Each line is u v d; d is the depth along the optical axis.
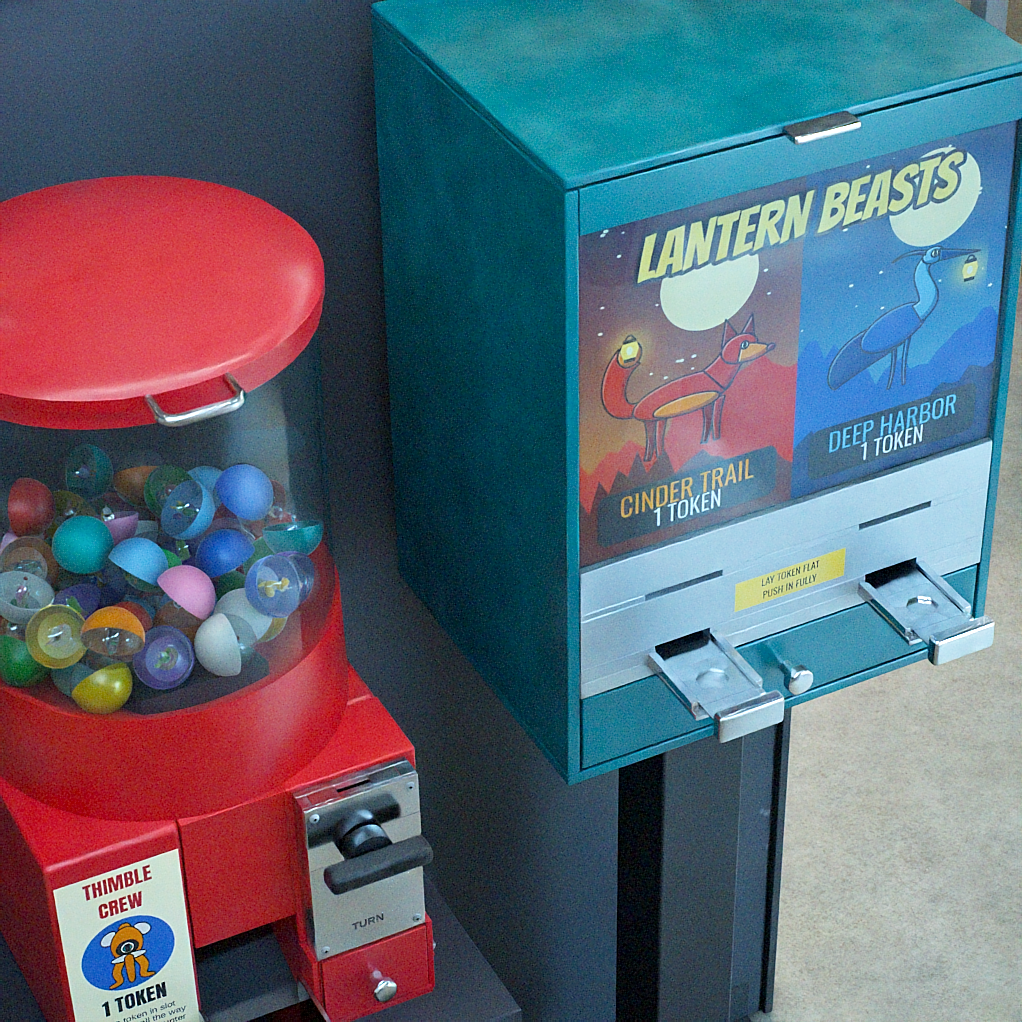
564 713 2.288
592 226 2.018
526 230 2.073
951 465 2.337
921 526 2.361
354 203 2.383
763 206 2.092
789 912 3.414
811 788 3.604
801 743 3.678
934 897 3.429
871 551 2.348
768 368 2.186
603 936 3.068
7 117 2.182
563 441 2.124
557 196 2.003
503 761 2.842
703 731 2.371
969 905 3.416
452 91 2.128
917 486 2.331
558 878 2.980
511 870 2.938
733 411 2.193
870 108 2.081
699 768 2.596
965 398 2.310
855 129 2.056
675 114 2.062
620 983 2.840
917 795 3.587
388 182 2.311
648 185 2.021
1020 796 3.580
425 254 2.280
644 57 2.142
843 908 3.418
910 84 2.097
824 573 2.335
